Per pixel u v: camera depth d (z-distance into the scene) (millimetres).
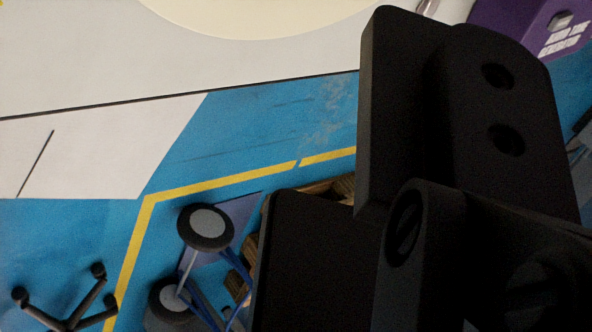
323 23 364
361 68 101
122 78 313
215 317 2565
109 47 294
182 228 2145
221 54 340
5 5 249
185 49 323
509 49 96
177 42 316
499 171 80
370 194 81
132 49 303
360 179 86
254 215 2576
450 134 82
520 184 80
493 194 78
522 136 86
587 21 460
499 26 435
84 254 2103
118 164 1842
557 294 52
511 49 96
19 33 262
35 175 1683
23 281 2024
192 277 2680
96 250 2125
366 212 83
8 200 1710
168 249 2390
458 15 448
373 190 82
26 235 1862
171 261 2473
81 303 2165
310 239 139
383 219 84
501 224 65
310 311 130
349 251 141
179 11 297
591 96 3906
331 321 130
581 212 4916
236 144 2122
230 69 354
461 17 452
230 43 338
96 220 1999
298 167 2482
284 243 137
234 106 1960
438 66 92
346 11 368
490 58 93
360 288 136
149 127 1800
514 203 78
